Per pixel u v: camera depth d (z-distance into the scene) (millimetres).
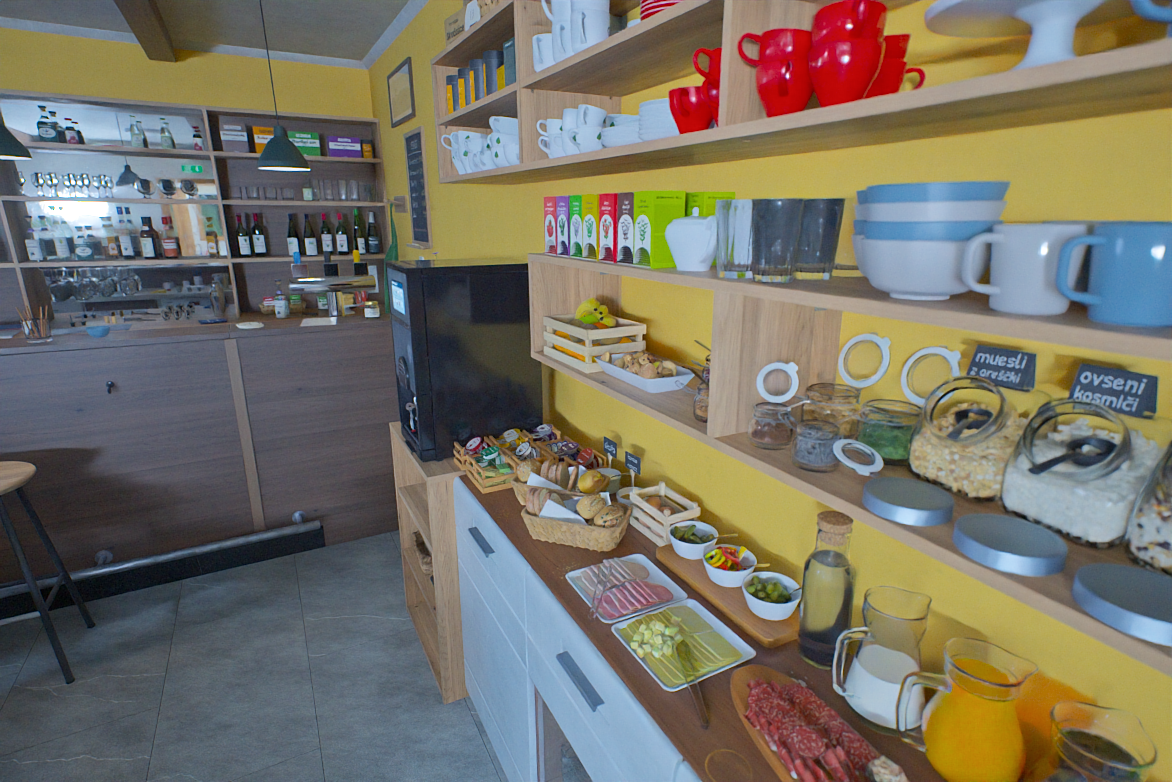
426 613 2599
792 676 1130
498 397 2094
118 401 2648
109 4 3482
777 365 1101
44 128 3852
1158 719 834
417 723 2090
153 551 2837
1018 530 742
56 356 2523
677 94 1040
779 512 1397
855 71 796
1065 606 636
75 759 1990
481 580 1818
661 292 1692
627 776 1107
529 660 1515
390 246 4409
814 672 1140
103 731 2090
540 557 1514
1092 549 742
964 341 983
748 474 1472
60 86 3974
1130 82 583
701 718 1037
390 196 4618
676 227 1167
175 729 2088
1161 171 758
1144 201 775
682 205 1250
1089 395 781
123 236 4107
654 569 1441
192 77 4248
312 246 4605
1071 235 636
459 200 3169
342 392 3046
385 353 3097
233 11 3546
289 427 2973
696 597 1356
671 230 1176
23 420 2524
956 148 959
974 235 729
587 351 1533
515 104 1849
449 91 2226
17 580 2639
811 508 1310
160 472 2776
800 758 913
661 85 1579
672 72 1436
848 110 763
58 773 1944
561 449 1996
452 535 2030
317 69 4557
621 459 2012
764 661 1166
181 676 2320
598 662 1172
